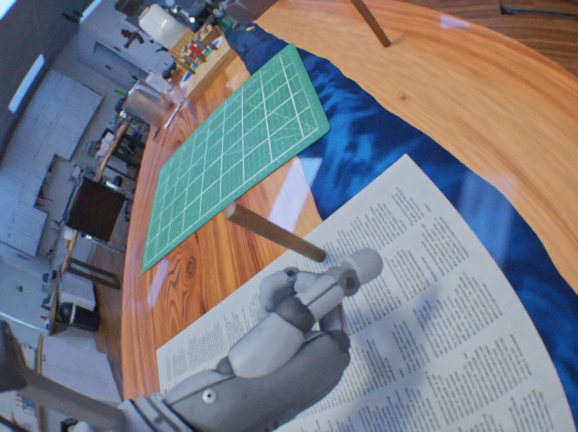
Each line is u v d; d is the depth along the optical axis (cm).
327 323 13.0
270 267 27.8
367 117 26.9
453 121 20.1
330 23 41.1
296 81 38.9
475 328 13.8
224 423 9.0
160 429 7.9
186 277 38.3
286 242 20.5
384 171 23.2
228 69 66.4
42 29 236.2
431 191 19.5
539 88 14.7
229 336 27.8
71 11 295.5
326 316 13.3
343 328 12.7
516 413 9.4
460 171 18.4
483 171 17.1
